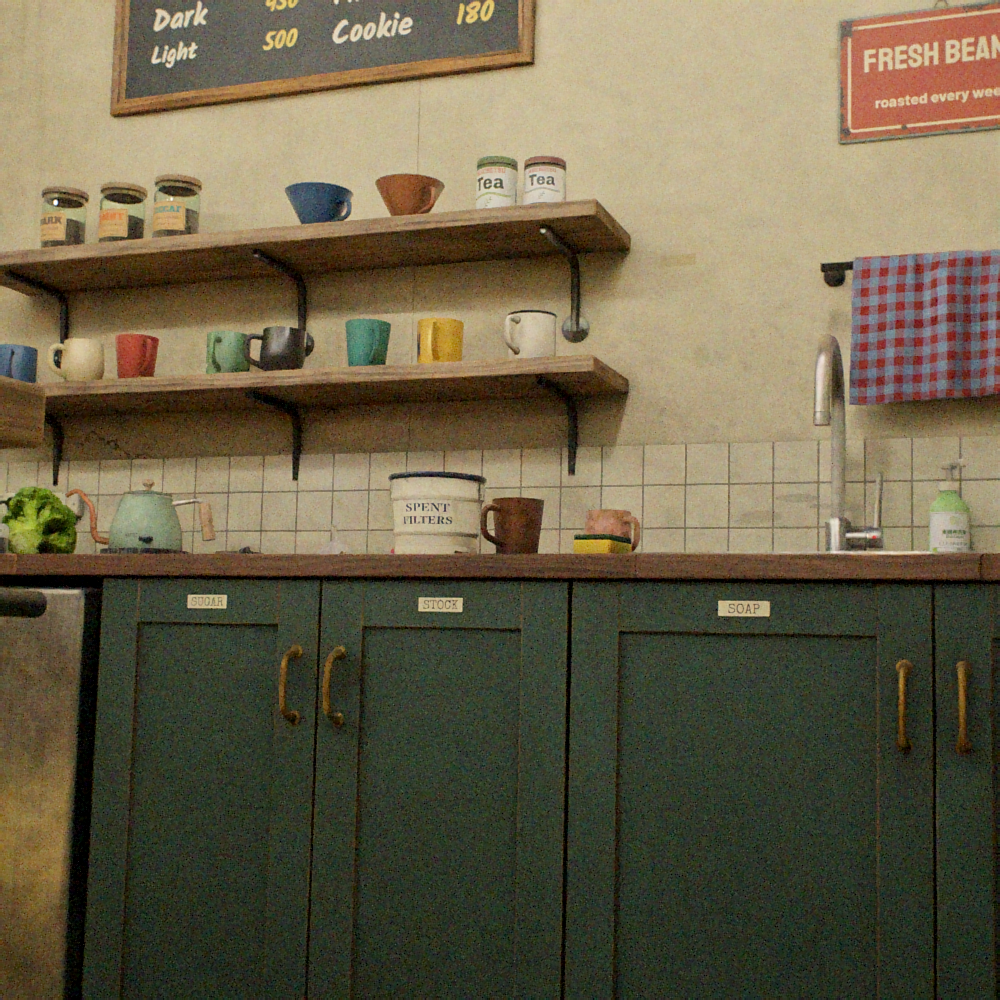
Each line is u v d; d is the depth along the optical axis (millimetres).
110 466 2883
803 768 1932
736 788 1960
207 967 2213
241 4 2886
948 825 1853
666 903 1977
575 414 2543
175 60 2928
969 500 2303
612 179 2580
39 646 2361
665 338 2515
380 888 2126
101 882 2285
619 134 2584
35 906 2313
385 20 2766
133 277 2831
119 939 2263
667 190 2542
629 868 2000
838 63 2452
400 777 2133
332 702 2176
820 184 2447
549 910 2025
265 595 2235
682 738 1993
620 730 2024
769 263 2464
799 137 2468
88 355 2741
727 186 2504
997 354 2242
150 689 2299
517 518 2177
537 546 2199
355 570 2168
